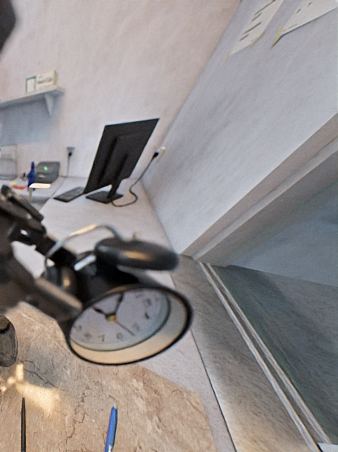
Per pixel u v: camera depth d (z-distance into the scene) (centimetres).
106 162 77.2
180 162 71.0
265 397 24.6
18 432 24.8
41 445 23.5
